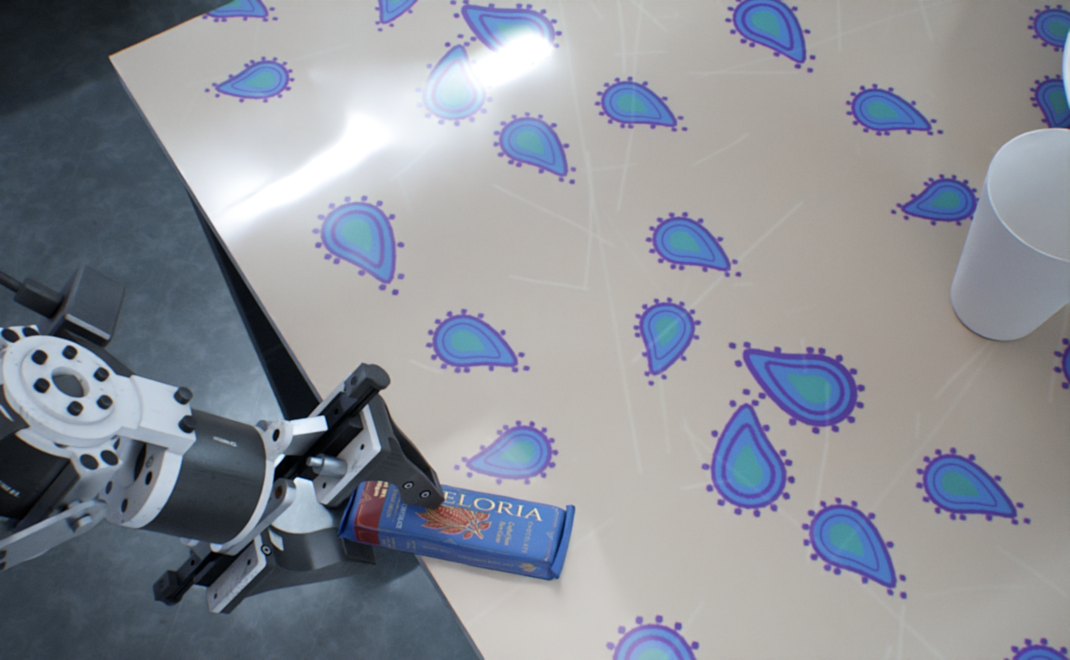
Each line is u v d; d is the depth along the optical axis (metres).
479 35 0.789
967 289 0.664
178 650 1.373
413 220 0.723
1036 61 0.780
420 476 0.584
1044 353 0.683
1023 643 0.608
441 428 0.661
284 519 1.445
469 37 0.788
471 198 0.730
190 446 0.520
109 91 1.741
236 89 0.768
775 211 0.726
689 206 0.728
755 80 0.772
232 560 0.589
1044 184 0.652
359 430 0.546
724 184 0.735
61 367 0.487
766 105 0.763
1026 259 0.598
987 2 0.803
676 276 0.705
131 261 1.610
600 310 0.695
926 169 0.741
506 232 0.719
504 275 0.705
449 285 0.702
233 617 1.391
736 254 0.712
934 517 0.638
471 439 0.658
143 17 1.805
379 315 0.693
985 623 0.612
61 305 0.547
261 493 0.541
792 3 0.802
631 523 0.636
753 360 0.680
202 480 0.521
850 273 0.707
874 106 0.763
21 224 1.636
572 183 0.735
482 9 0.799
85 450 0.477
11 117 1.719
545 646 0.606
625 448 0.656
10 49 1.776
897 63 0.779
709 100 0.765
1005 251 0.606
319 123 0.756
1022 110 0.762
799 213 0.726
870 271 0.707
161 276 1.599
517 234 0.718
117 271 1.603
